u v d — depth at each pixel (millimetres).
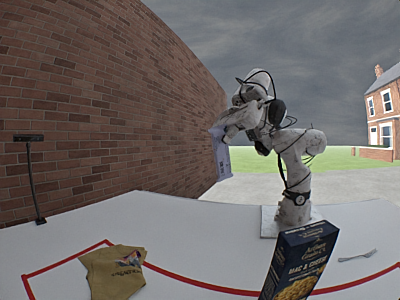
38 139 448
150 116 1943
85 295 181
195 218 679
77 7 718
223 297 235
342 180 3336
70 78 906
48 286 145
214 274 320
